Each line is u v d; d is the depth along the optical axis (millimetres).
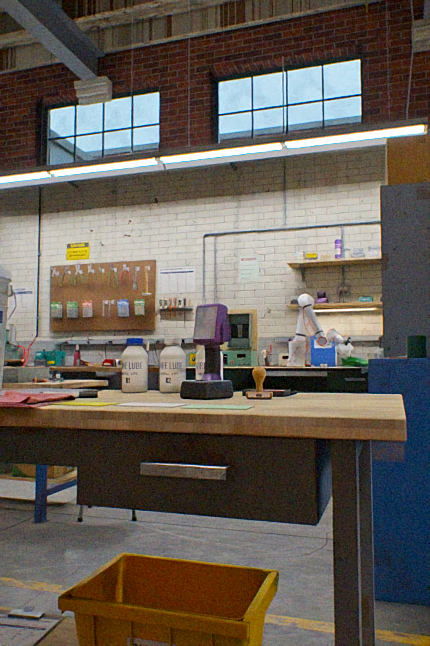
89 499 1070
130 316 6132
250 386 5619
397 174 3103
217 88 6217
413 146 3093
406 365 2258
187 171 6069
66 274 6419
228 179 5917
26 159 6732
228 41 6022
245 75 6125
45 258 6556
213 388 1308
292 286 5630
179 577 1541
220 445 997
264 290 5717
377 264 5389
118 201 6307
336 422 909
